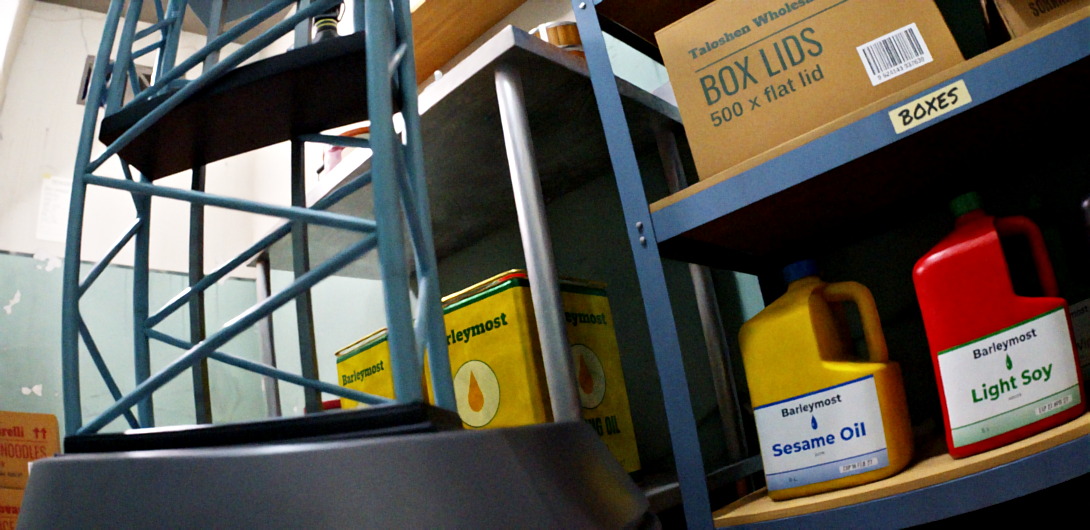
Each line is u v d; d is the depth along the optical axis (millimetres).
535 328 921
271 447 307
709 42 801
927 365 920
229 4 867
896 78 632
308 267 559
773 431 720
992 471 488
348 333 2122
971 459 527
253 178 2923
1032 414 495
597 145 1271
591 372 985
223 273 552
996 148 785
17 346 1792
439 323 526
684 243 931
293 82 503
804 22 713
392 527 297
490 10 1689
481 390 941
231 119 529
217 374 2485
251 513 276
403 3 621
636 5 990
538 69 978
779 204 872
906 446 642
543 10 1629
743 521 681
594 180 1458
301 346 528
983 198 872
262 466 296
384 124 448
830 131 660
